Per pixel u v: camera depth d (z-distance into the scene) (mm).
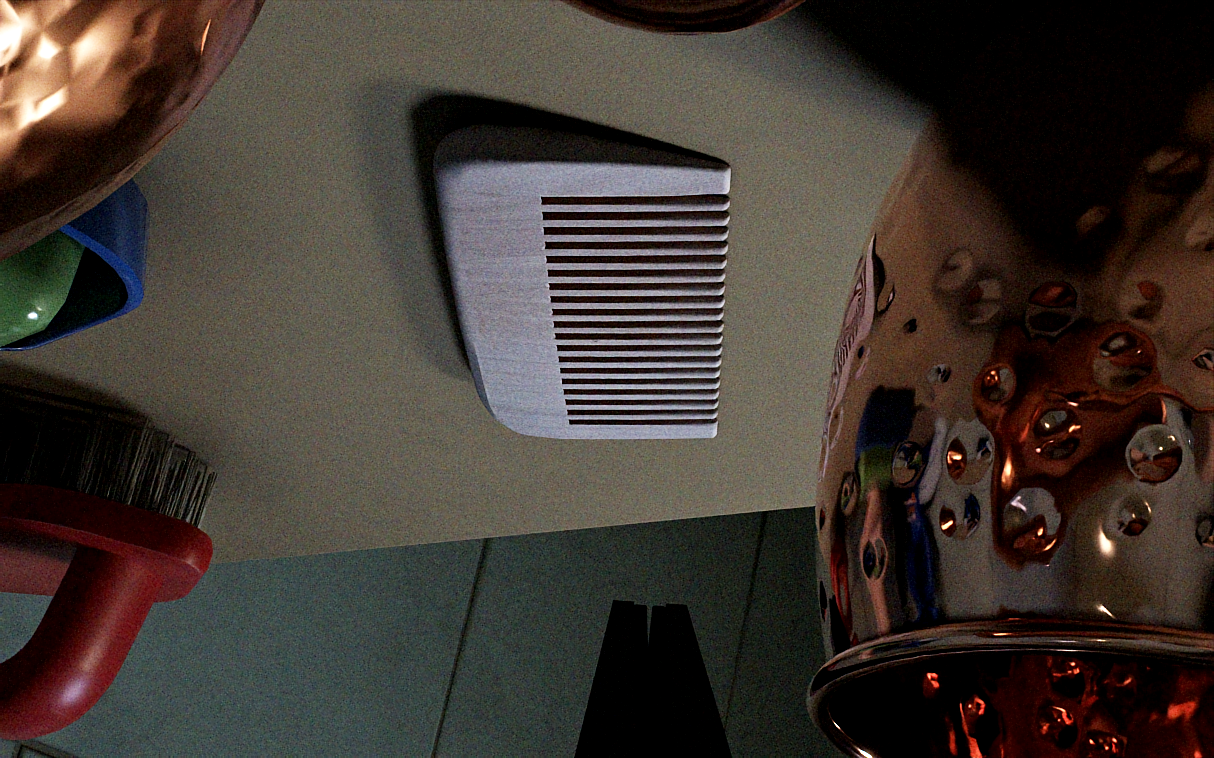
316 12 293
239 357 431
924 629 201
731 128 299
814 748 1040
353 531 531
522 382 387
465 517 499
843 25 267
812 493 432
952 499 204
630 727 245
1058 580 194
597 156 307
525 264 339
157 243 384
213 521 552
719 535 997
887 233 236
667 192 314
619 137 308
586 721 245
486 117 311
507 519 494
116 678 697
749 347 370
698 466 432
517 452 448
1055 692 271
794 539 1050
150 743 705
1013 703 269
